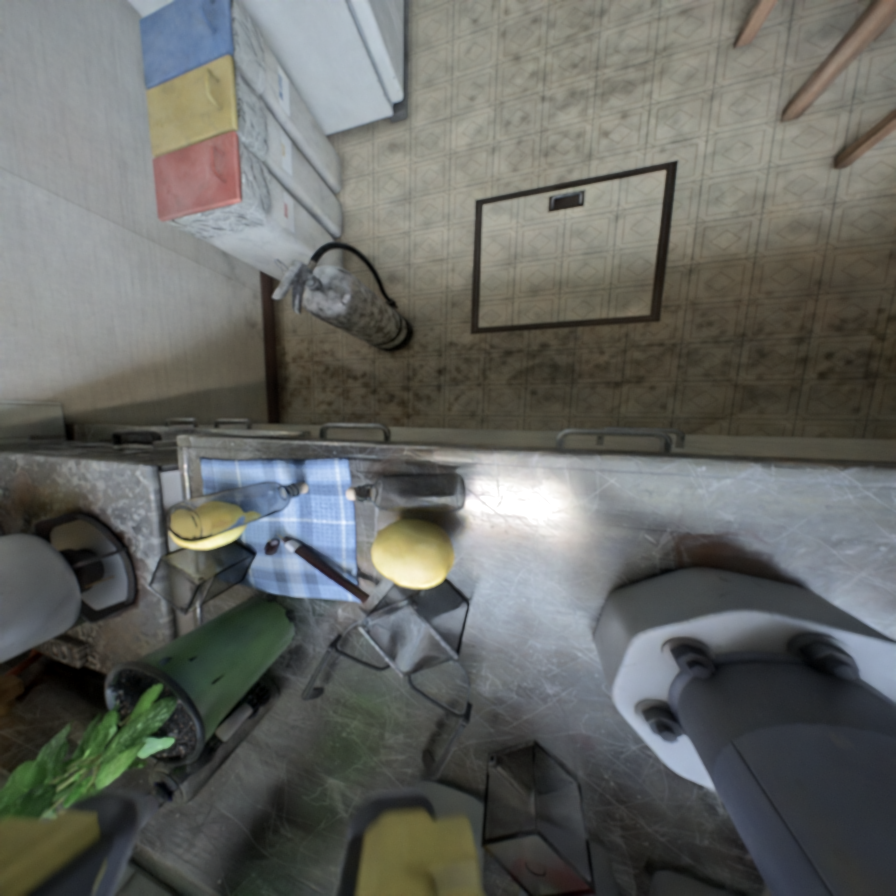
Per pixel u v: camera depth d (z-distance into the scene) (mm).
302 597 293
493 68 881
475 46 888
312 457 270
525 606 229
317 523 276
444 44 911
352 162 1038
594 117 825
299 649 303
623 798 225
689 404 841
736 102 739
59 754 187
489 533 230
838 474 164
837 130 695
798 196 727
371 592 269
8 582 281
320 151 940
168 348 857
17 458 403
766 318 772
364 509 260
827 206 715
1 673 446
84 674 446
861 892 81
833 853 89
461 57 902
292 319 1186
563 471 209
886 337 713
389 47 802
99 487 357
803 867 91
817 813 96
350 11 711
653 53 773
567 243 879
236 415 1073
